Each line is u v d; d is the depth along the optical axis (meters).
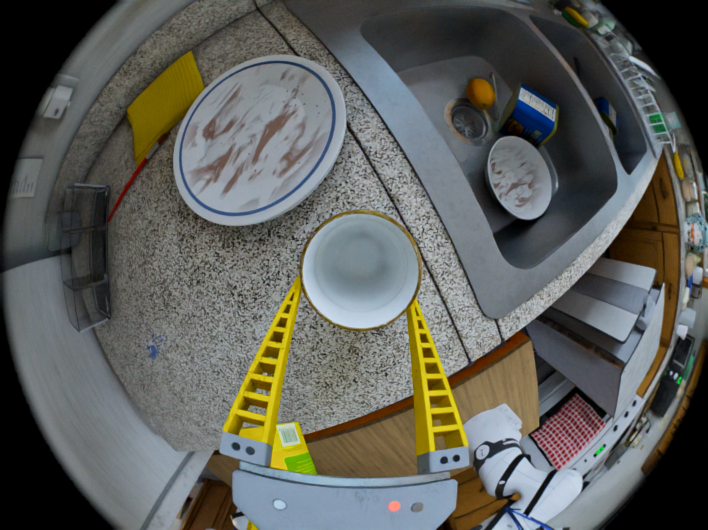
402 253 0.192
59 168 0.126
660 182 0.333
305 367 0.268
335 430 0.522
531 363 0.471
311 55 0.215
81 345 0.253
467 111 0.410
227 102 0.210
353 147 0.234
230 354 0.267
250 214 0.219
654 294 0.338
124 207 0.240
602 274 0.610
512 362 0.469
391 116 0.224
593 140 0.244
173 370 0.275
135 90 0.184
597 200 0.258
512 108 0.307
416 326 0.155
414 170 0.234
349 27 0.203
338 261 0.241
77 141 0.135
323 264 0.206
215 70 0.213
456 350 0.264
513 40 0.248
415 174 0.237
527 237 0.327
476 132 0.425
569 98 0.238
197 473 0.376
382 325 0.163
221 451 0.075
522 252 0.297
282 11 0.197
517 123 0.323
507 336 0.262
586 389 0.642
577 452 0.530
